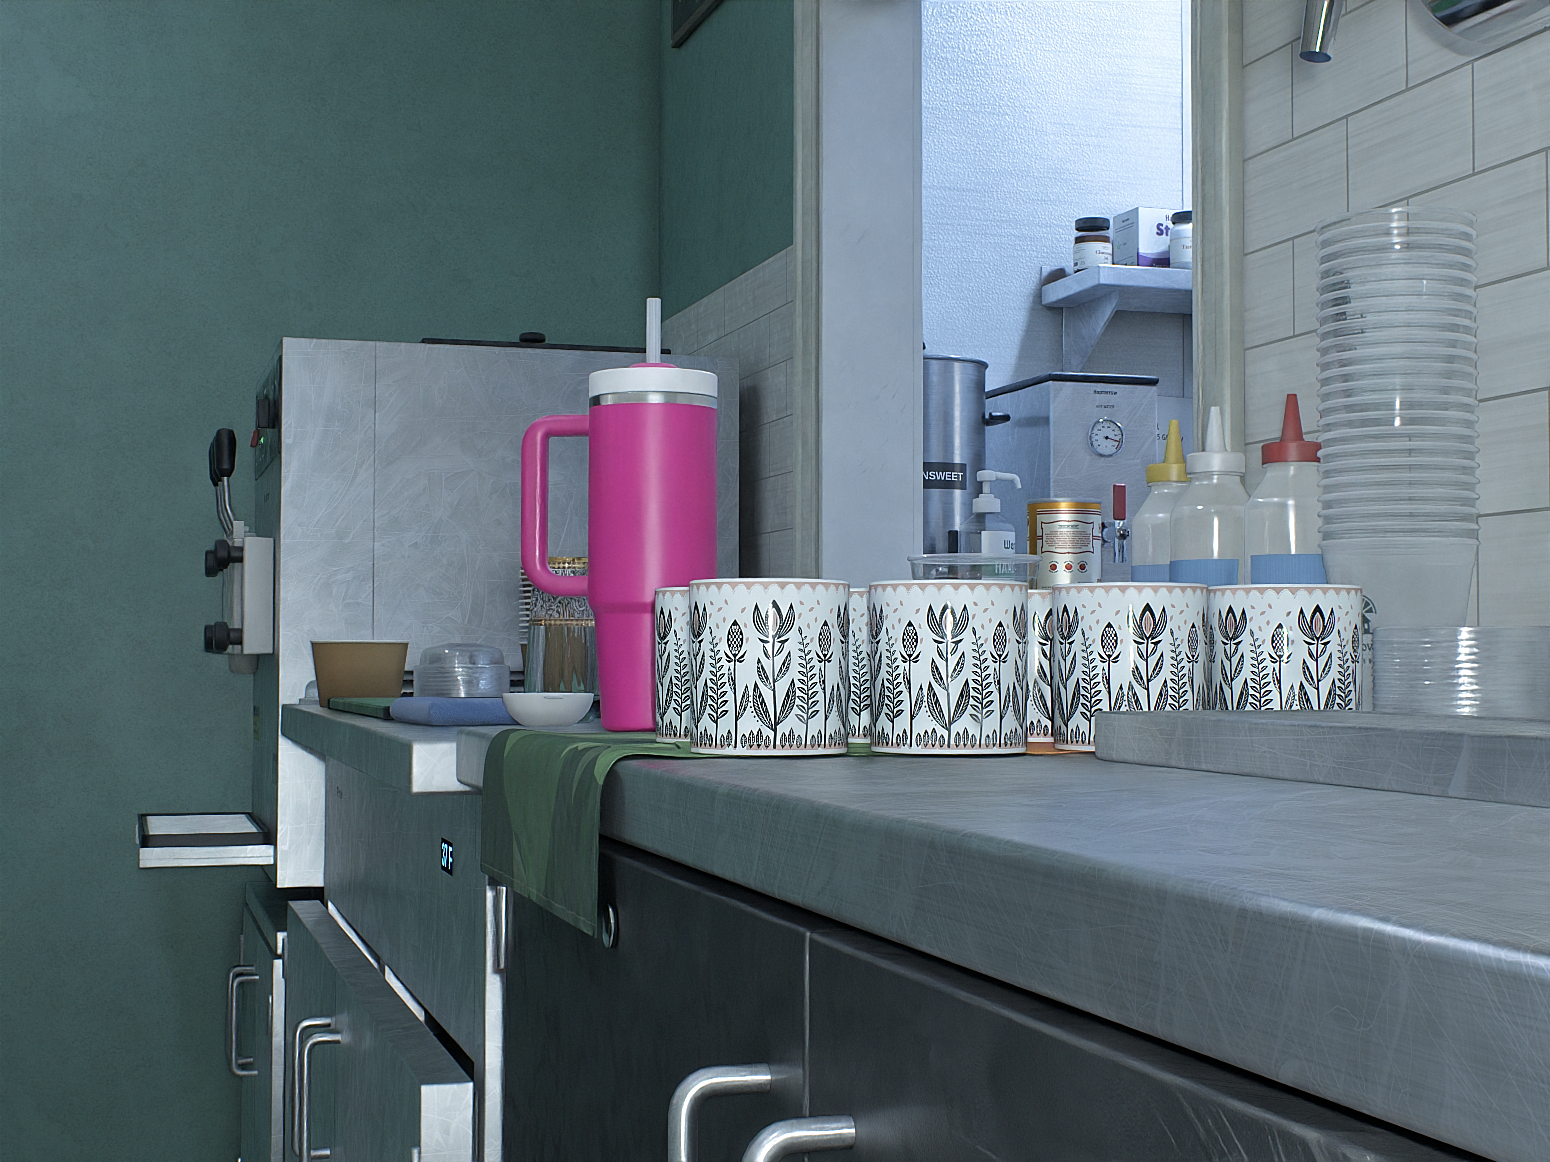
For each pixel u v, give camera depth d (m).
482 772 1.409
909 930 0.657
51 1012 3.243
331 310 3.403
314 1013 2.303
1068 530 2.044
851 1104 0.706
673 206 3.476
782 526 2.889
